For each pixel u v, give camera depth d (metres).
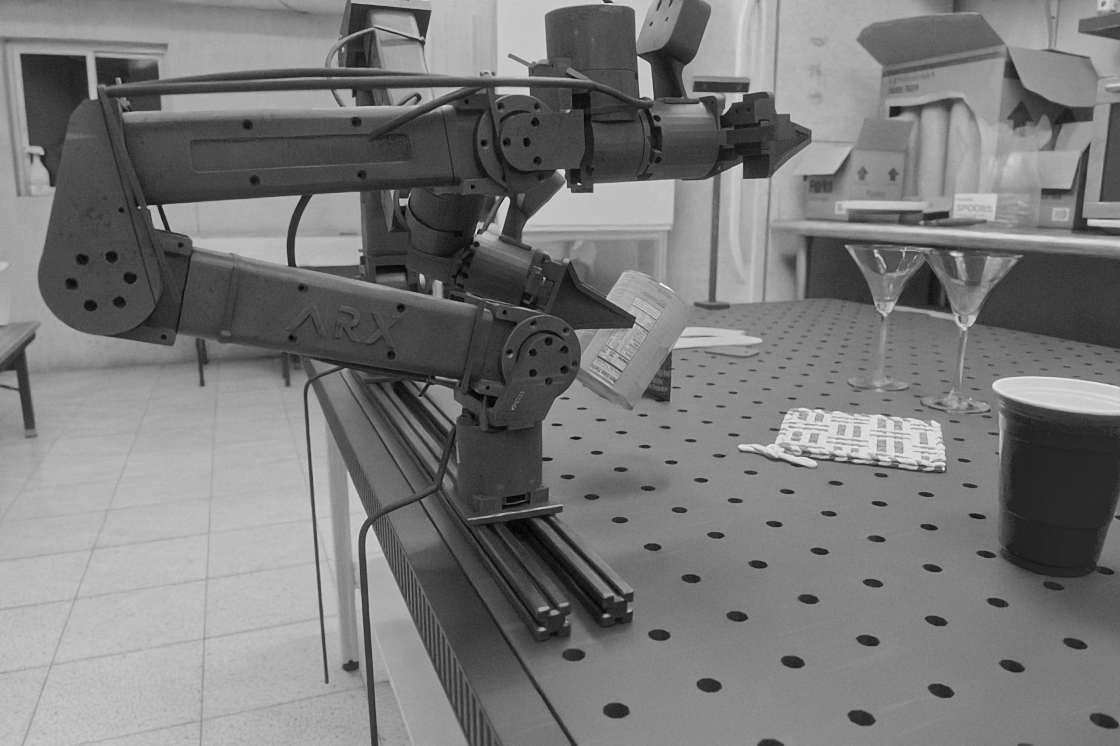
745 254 2.460
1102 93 1.706
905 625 0.442
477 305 0.540
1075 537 0.487
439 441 0.780
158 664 1.612
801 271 2.340
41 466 2.804
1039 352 1.265
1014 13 2.397
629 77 0.522
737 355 1.203
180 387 4.017
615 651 0.418
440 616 0.458
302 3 4.572
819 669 0.401
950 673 0.396
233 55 4.424
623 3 2.431
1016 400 0.488
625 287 0.692
